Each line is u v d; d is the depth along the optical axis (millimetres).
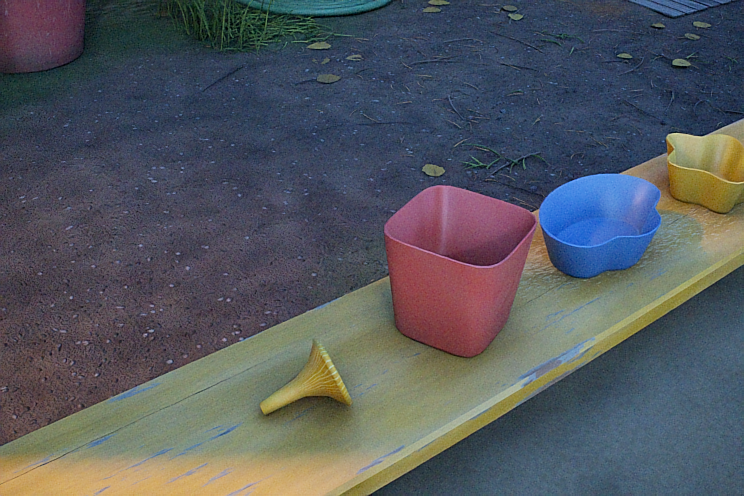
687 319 732
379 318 627
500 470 585
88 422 530
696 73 1788
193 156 1401
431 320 586
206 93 1609
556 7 2093
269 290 1113
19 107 1535
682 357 686
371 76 1683
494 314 580
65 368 974
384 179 1355
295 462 512
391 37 1861
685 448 605
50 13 1610
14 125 1475
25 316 1049
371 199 1306
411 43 1836
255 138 1457
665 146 1488
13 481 488
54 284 1107
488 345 606
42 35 1625
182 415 539
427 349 601
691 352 692
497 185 1356
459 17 1983
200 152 1412
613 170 1410
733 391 658
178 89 1617
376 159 1405
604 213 744
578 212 735
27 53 1633
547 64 1773
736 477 581
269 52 1764
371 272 1153
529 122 1546
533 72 1735
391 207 1289
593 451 599
